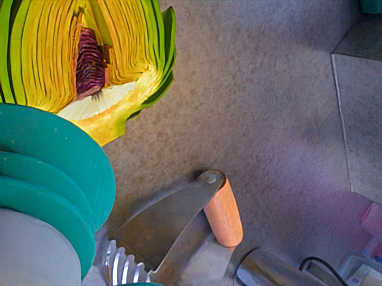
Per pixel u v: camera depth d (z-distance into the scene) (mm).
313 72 345
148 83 169
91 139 51
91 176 52
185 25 216
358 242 762
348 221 642
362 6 351
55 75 122
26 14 97
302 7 291
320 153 435
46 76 119
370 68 335
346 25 354
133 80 159
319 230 549
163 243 225
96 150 52
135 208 250
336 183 518
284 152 369
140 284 73
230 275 396
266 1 258
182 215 242
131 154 227
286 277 367
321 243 582
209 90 254
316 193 478
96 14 119
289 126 355
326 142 434
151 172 246
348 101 399
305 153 405
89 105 148
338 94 398
